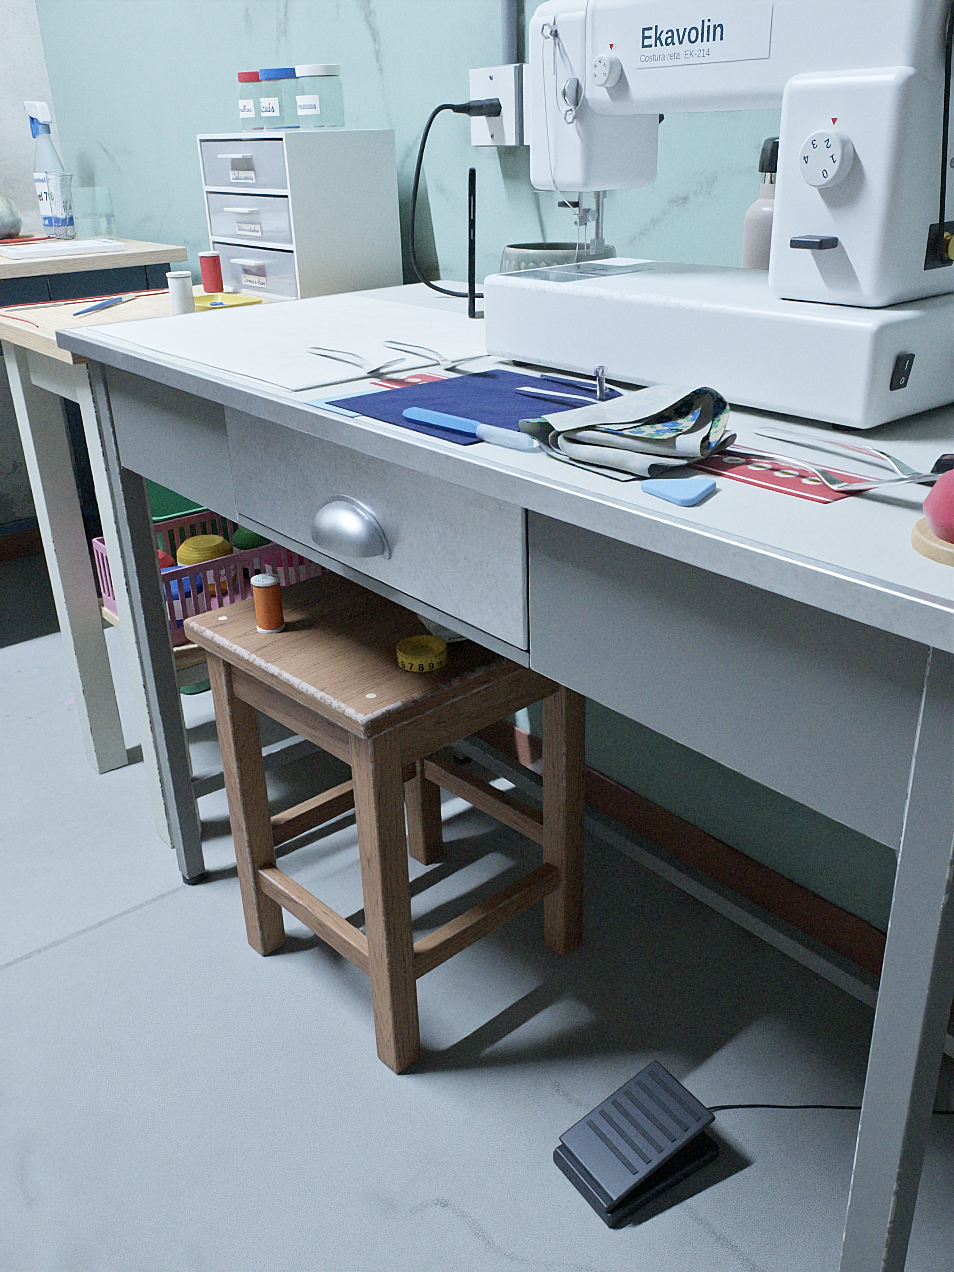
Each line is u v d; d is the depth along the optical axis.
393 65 1.539
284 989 1.335
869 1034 1.242
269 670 1.109
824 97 0.703
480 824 1.635
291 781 1.760
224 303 1.498
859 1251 0.668
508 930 1.419
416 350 1.013
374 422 0.805
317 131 1.445
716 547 0.564
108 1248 1.035
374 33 1.552
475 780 1.427
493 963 1.364
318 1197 1.075
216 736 1.900
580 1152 1.074
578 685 0.731
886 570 0.514
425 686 1.058
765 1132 1.127
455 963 1.366
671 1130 1.070
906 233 0.705
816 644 0.569
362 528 0.867
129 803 1.718
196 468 1.114
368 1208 1.062
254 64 1.810
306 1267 1.010
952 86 0.687
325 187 1.476
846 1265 0.681
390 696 1.042
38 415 1.564
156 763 1.545
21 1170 1.116
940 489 0.525
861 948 1.317
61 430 1.591
